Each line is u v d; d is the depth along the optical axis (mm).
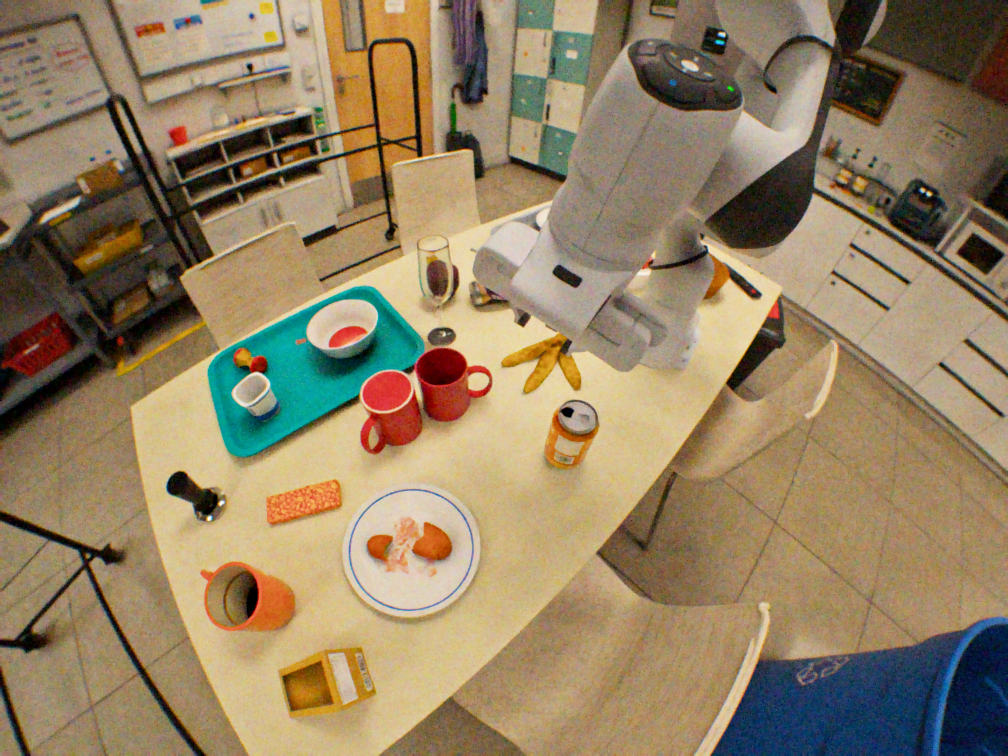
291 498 471
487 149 3198
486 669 595
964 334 1311
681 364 707
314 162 1268
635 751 347
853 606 994
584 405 498
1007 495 1286
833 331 2021
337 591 411
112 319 1467
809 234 1810
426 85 2334
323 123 1956
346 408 596
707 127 145
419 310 767
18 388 1078
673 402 656
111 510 1002
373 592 406
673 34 1585
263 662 335
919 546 1130
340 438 558
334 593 409
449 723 791
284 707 306
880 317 1693
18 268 854
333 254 2191
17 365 1043
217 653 328
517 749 755
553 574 454
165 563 384
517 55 2588
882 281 1591
